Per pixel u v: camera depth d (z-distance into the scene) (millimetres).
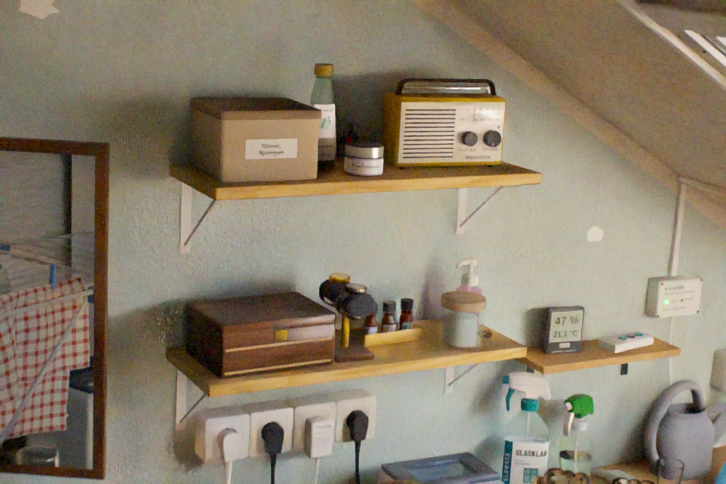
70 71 1980
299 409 2260
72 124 1999
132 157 2058
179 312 2158
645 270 2641
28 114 1963
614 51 2016
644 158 2573
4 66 1930
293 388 2298
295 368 2083
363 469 2411
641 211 2600
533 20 2093
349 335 2280
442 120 2164
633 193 2580
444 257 2393
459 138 2185
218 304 2114
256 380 2029
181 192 2108
